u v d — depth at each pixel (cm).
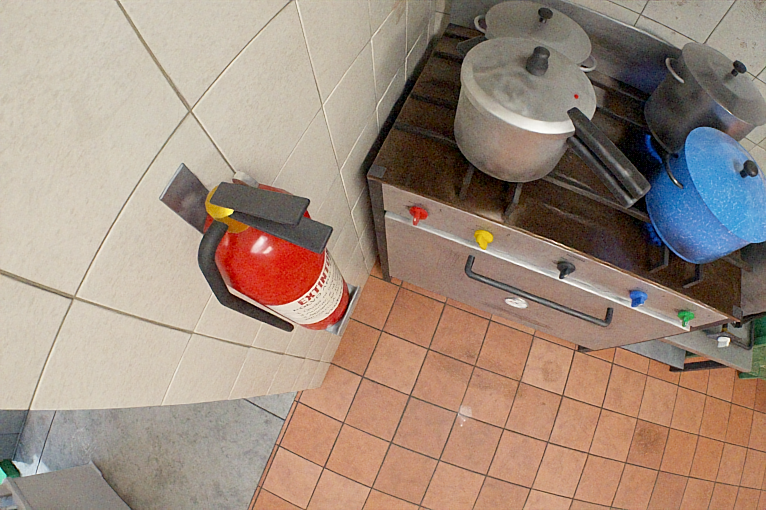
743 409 117.9
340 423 127.6
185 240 34.9
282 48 38.0
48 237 18.8
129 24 18.8
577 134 48.3
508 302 105.7
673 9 61.4
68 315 22.1
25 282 17.6
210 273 28.7
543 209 67.9
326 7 42.5
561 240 65.4
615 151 45.2
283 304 40.2
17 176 15.2
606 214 67.3
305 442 124.8
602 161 46.6
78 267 22.2
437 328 140.8
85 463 116.2
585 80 51.1
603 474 115.1
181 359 40.3
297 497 116.5
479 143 57.8
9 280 16.2
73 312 22.5
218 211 27.2
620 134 75.4
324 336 111.2
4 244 15.4
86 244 22.4
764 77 59.9
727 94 48.3
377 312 143.8
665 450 115.9
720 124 51.8
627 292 70.1
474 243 80.5
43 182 17.2
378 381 133.5
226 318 48.8
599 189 69.6
